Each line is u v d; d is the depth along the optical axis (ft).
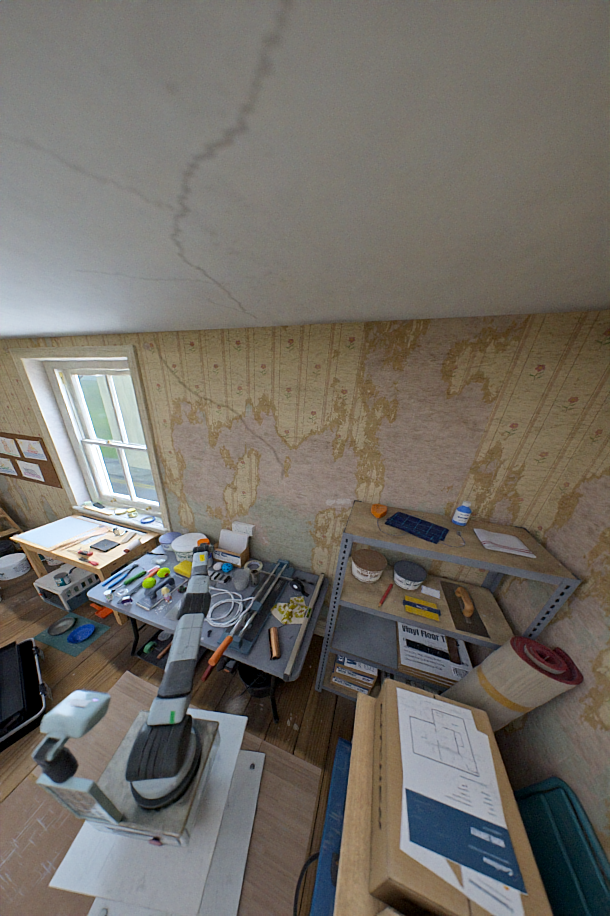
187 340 3.972
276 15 0.633
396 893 1.618
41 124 0.922
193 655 2.402
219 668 4.511
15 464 7.292
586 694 2.225
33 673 4.744
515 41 0.661
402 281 2.013
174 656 2.343
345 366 3.369
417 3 0.605
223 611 4.048
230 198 1.233
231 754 2.626
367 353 3.222
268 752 3.837
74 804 1.715
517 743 2.864
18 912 2.596
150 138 0.956
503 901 1.506
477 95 0.780
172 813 1.885
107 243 1.660
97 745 3.834
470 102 0.798
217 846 3.004
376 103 0.812
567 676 2.312
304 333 3.372
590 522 2.553
